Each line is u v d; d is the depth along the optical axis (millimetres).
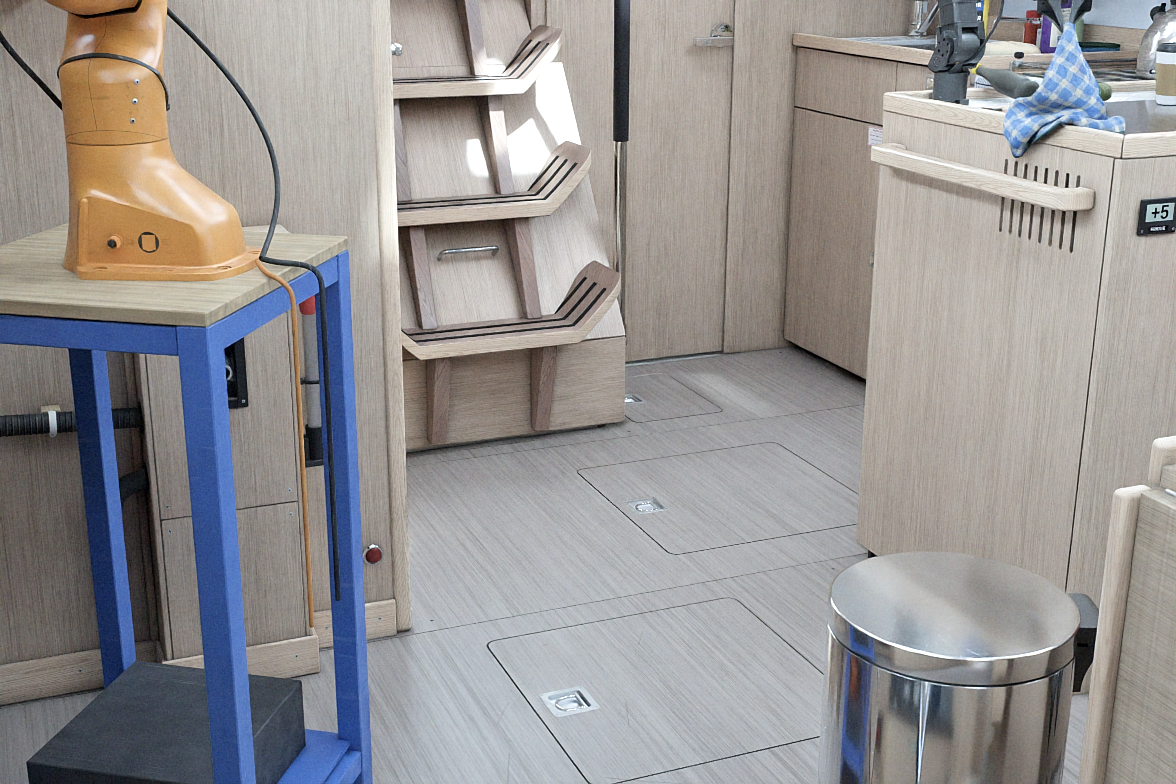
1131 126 2366
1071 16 2288
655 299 4200
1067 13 3598
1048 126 2272
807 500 3242
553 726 2327
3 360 2237
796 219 4249
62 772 1758
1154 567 1405
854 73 3887
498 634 2627
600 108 3969
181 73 2219
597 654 2556
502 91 3607
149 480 2292
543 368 3494
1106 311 2217
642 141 4045
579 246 3675
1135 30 3639
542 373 3501
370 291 2430
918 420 2704
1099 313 2228
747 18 4051
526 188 3678
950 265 2561
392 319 2452
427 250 3537
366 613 2584
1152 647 1420
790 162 4241
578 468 3426
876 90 3801
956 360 2576
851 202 3970
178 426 2282
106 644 2045
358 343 2448
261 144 2294
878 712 1681
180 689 1933
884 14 4222
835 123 4000
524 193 3646
